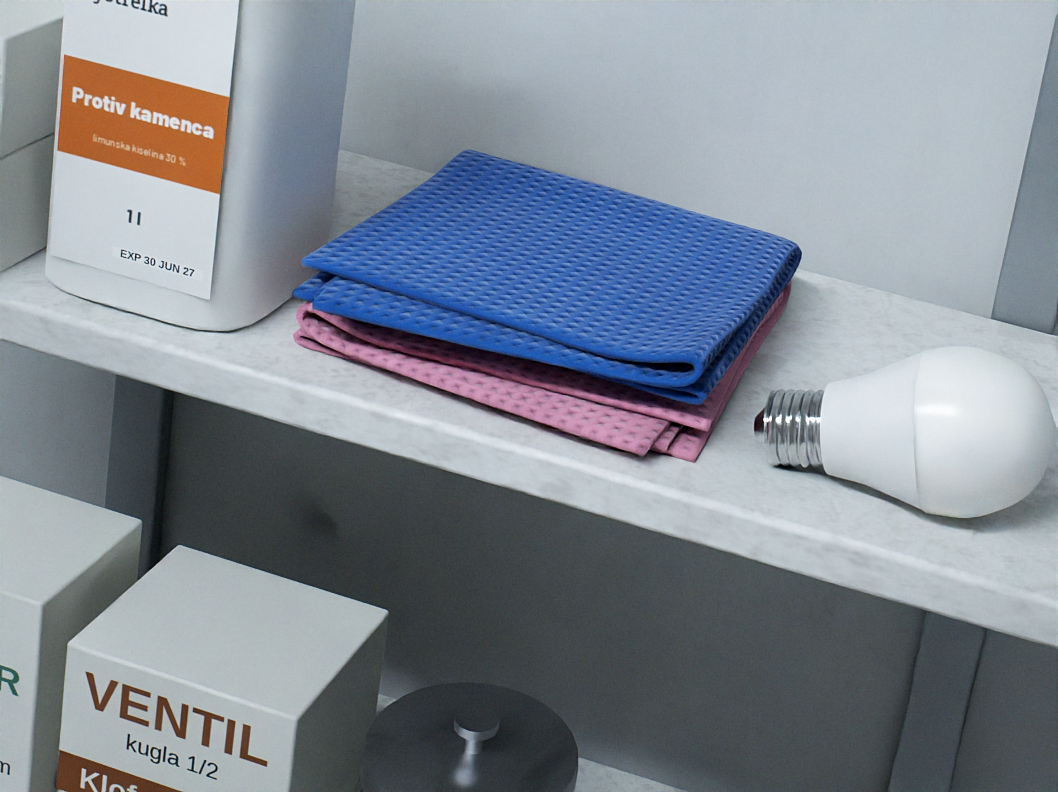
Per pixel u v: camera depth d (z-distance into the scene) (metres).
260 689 0.742
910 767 0.903
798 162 0.861
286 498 0.967
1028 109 0.831
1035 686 0.891
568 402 0.685
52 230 0.707
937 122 0.842
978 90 0.834
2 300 0.706
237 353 0.696
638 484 0.660
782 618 0.915
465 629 0.959
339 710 0.772
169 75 0.681
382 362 0.691
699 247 0.780
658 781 0.952
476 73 0.889
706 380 0.680
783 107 0.857
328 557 0.969
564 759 0.771
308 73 0.710
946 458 0.643
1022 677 0.892
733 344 0.714
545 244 0.757
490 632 0.956
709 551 0.916
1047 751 0.897
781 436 0.672
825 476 0.684
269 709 0.732
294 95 0.703
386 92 0.903
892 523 0.661
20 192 0.724
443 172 0.806
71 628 0.773
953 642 0.883
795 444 0.672
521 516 0.937
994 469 0.643
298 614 0.791
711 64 0.861
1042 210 0.827
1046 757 0.898
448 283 0.708
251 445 0.965
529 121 0.888
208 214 0.690
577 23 0.872
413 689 0.975
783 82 0.855
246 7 0.672
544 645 0.950
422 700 0.791
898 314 0.829
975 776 0.909
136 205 0.696
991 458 0.642
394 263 0.716
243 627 0.777
